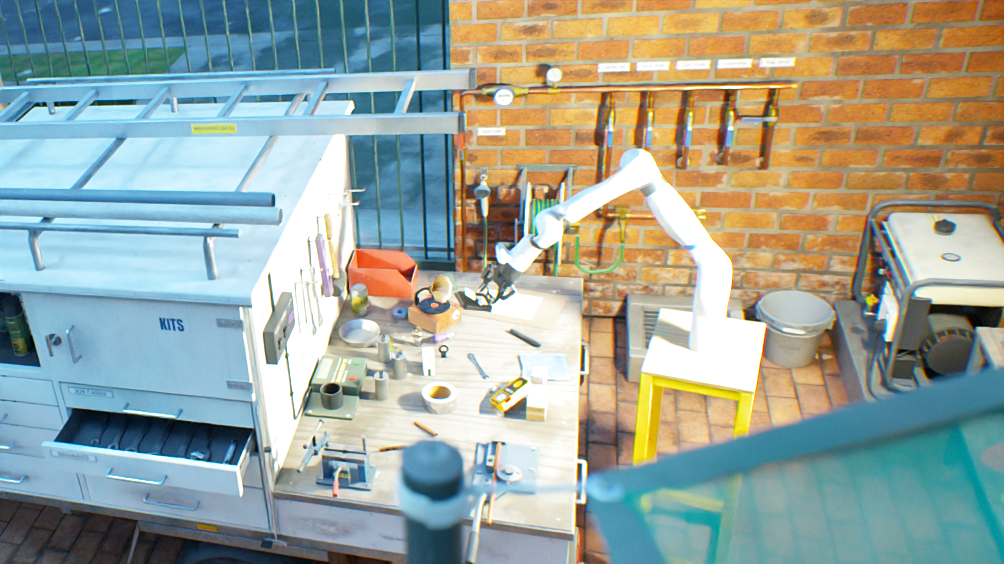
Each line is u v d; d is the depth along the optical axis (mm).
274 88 3534
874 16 3882
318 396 3366
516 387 3145
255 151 3460
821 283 4492
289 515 3081
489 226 4940
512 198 4819
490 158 4754
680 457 882
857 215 4287
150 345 2894
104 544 4208
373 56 8759
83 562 4139
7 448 3350
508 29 4414
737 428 3087
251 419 2928
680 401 4357
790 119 4184
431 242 5871
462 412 3190
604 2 4212
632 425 4280
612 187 3008
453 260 5416
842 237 4356
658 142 4432
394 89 3382
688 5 4100
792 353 4369
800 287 4536
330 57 8926
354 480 2996
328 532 3057
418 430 3153
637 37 4241
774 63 4091
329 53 9022
